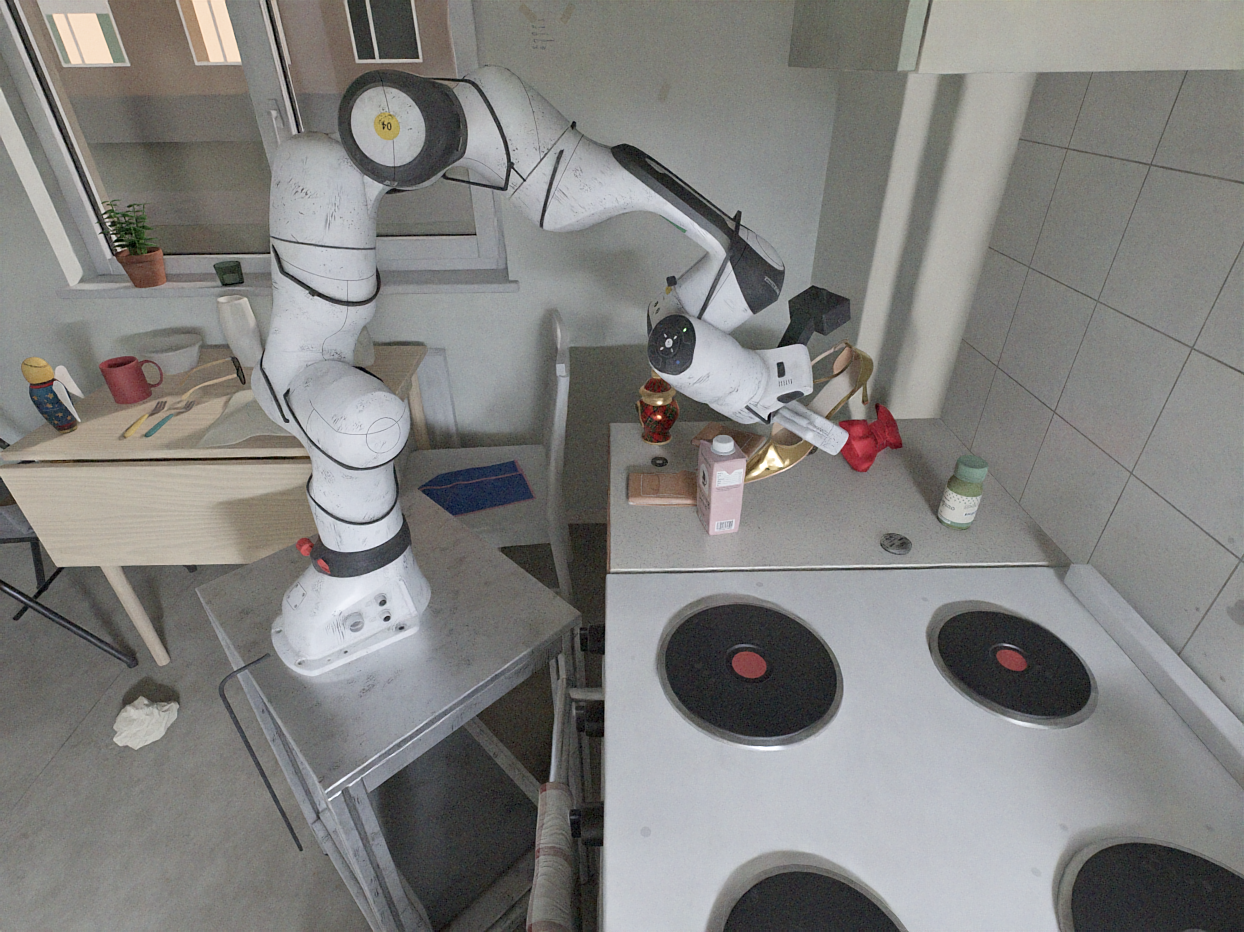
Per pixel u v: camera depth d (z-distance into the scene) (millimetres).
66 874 1376
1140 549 722
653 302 832
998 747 611
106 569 1655
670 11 1582
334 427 712
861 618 753
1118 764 595
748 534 887
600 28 1599
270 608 973
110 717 1706
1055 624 741
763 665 688
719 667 684
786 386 795
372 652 899
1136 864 514
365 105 604
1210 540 637
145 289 1899
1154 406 701
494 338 2023
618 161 707
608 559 846
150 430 1485
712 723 627
